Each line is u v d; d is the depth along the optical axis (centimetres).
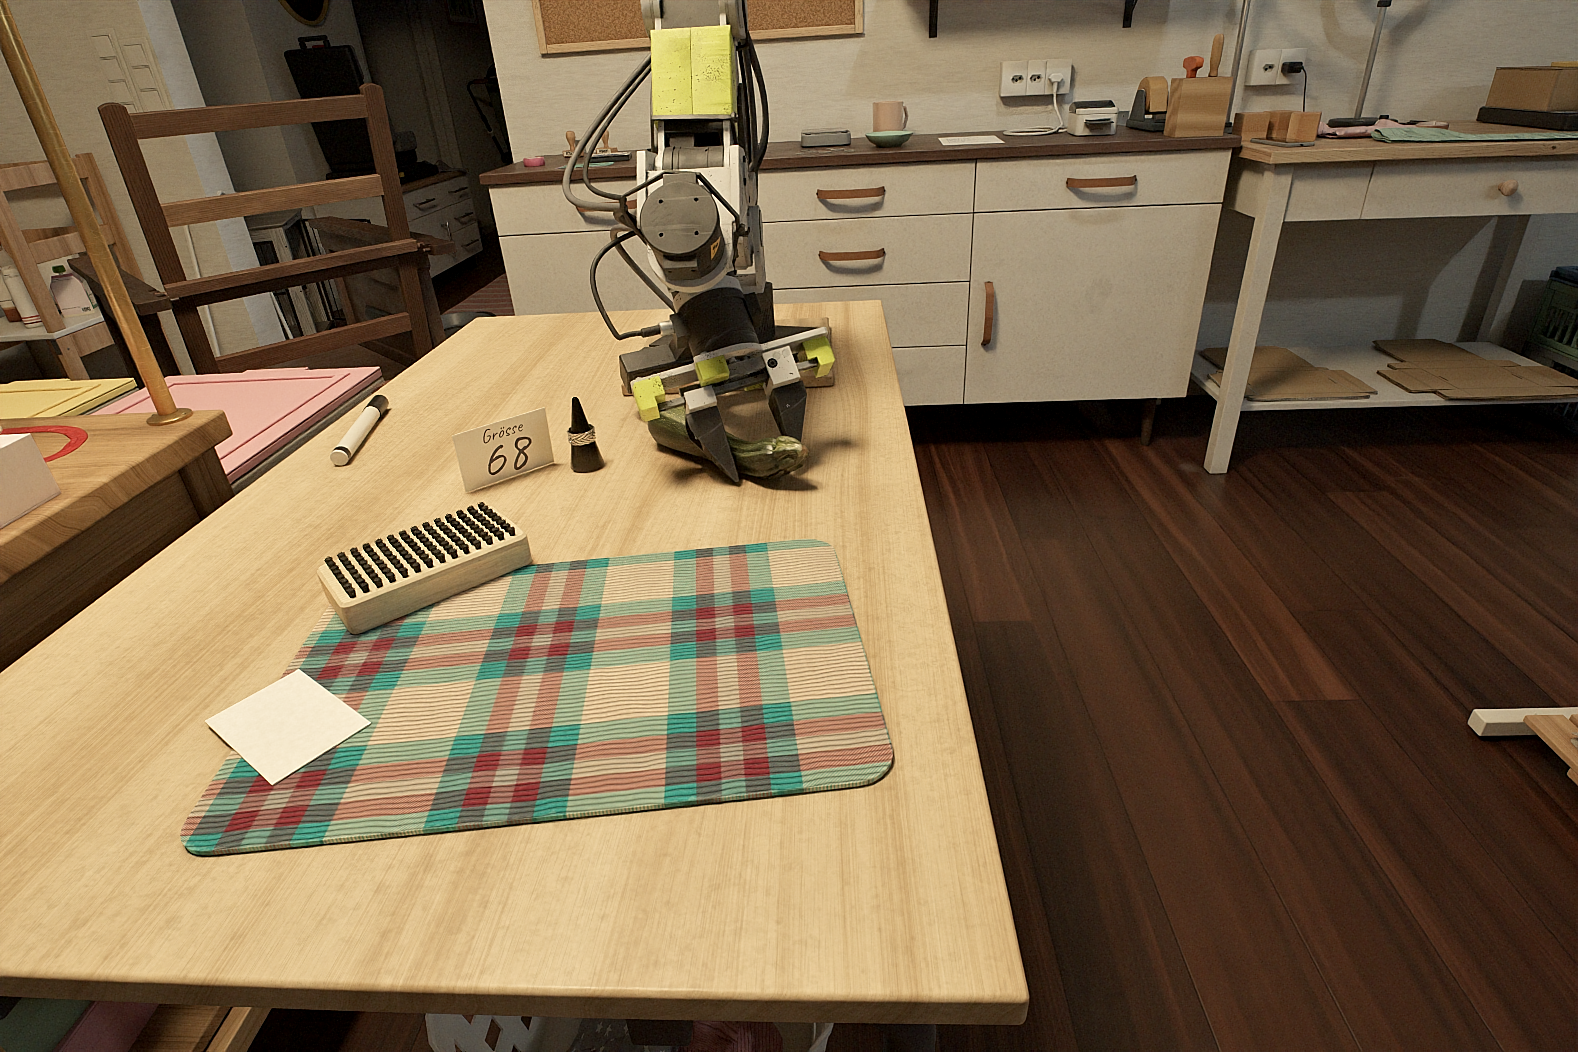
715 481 66.8
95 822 38.3
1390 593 168.1
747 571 54.1
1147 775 130.0
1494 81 210.1
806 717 41.7
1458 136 180.0
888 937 31.3
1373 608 164.1
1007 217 201.2
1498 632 155.3
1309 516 196.9
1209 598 170.2
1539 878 109.6
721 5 66.5
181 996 31.6
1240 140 189.1
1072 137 203.3
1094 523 199.5
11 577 56.5
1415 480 209.8
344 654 48.4
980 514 206.4
